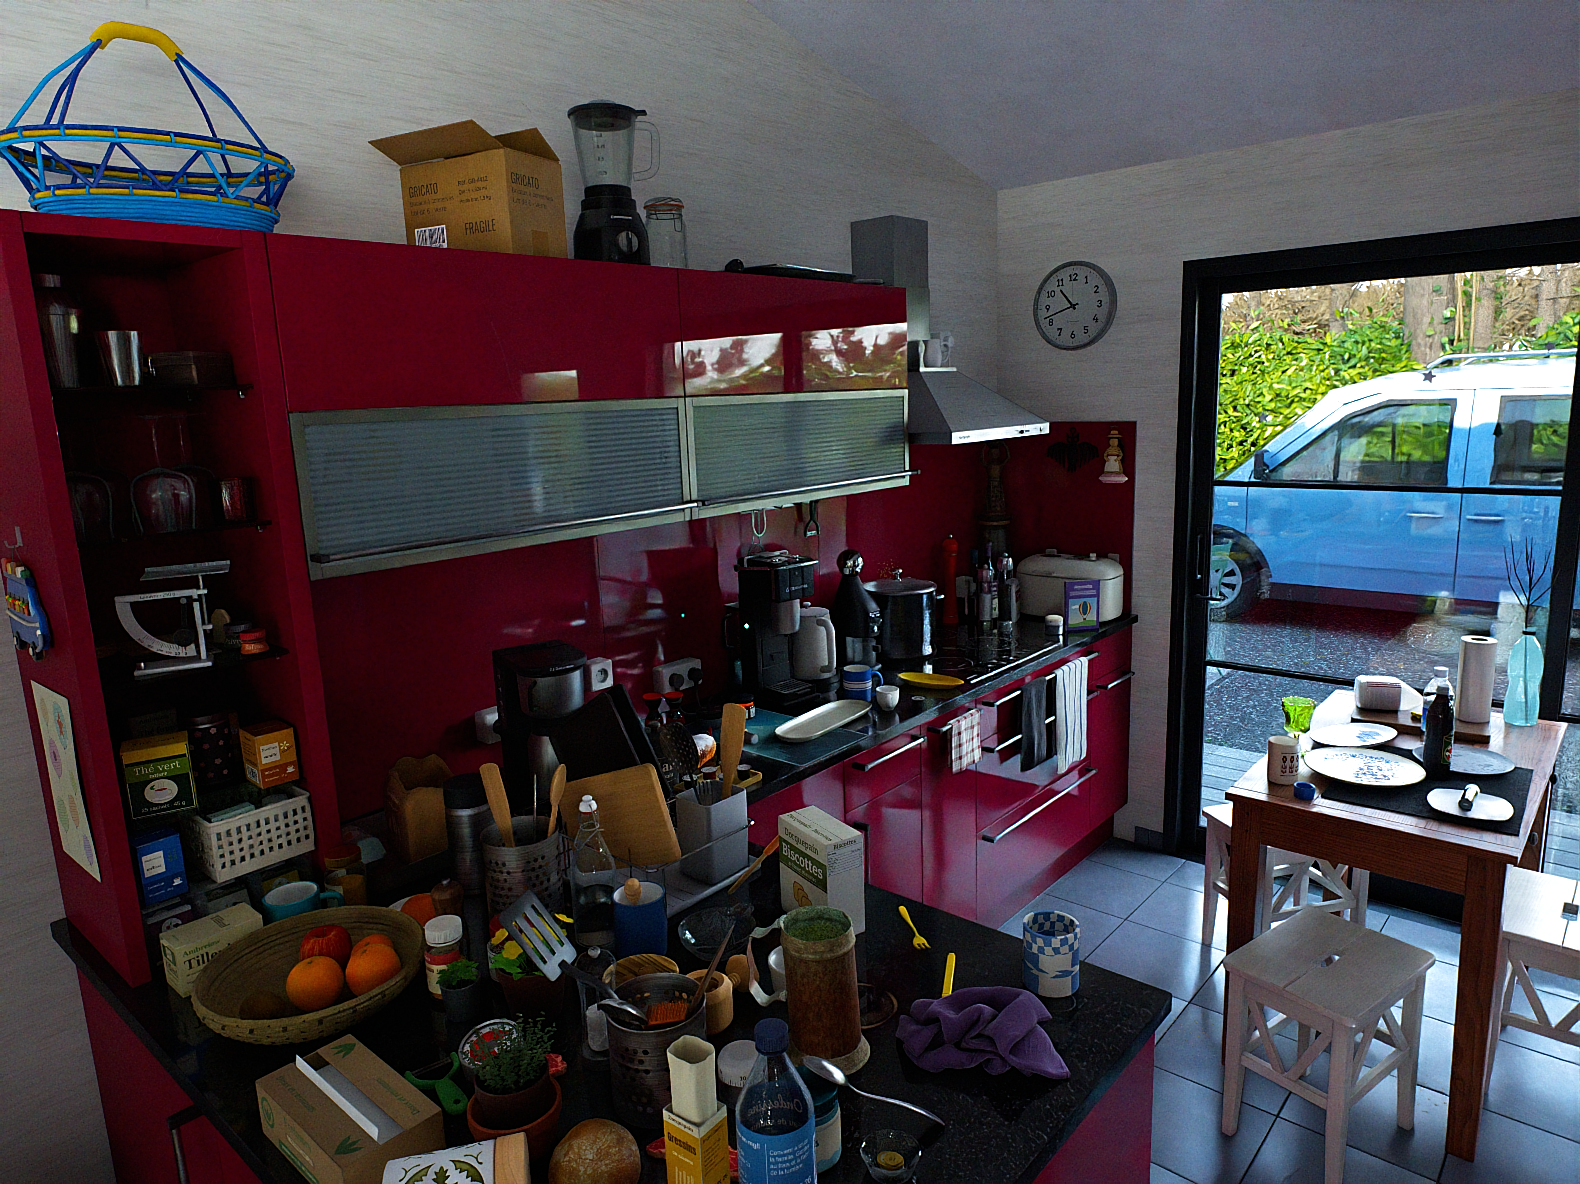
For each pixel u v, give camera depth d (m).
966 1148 1.172
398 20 2.092
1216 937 3.268
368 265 1.728
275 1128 1.208
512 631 2.437
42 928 1.779
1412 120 2.984
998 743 3.118
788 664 2.936
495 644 2.406
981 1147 1.173
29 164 1.596
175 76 1.804
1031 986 1.466
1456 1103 2.302
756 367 2.464
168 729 1.797
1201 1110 2.500
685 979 1.307
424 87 2.148
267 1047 1.408
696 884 1.821
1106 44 2.807
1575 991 2.915
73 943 1.707
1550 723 2.901
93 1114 1.868
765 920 1.696
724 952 1.603
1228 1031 2.374
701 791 1.890
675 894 1.788
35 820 1.756
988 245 3.874
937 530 3.791
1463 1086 2.286
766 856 1.930
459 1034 1.421
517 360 1.964
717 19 2.741
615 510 2.185
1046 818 3.421
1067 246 3.738
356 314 1.721
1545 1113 2.446
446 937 1.485
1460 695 2.877
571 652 2.174
